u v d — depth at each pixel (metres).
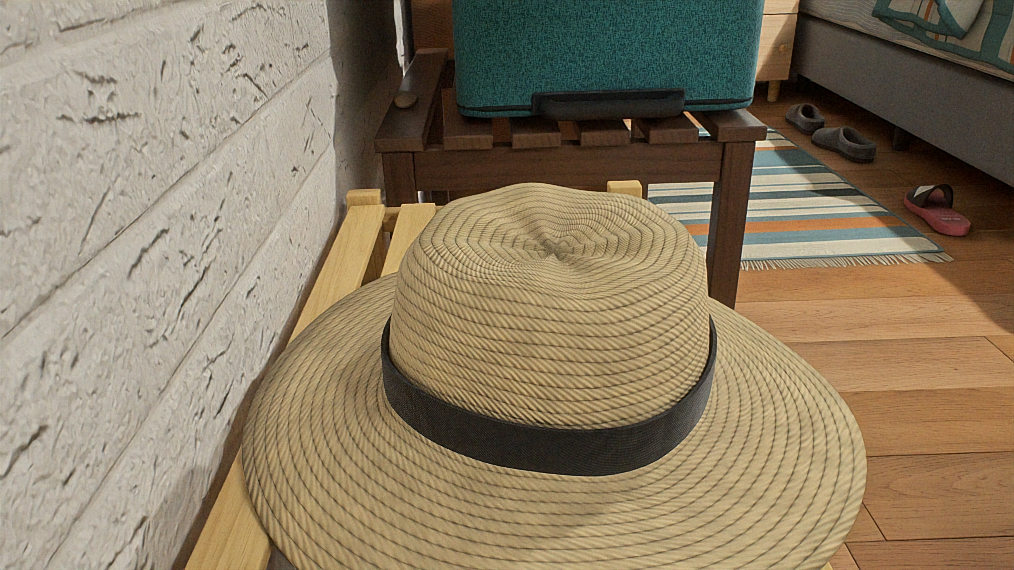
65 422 0.288
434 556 0.343
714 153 0.885
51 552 0.276
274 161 0.570
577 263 0.395
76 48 0.308
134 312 0.348
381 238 0.797
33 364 0.270
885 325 1.428
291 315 0.603
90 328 0.308
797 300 1.527
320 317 0.534
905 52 2.231
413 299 0.379
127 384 0.337
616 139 0.865
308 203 0.671
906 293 1.541
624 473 0.371
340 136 0.828
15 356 0.262
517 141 0.863
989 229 1.824
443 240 0.404
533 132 0.864
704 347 0.403
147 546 0.351
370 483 0.381
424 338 0.377
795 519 0.362
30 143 0.271
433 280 0.374
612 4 0.830
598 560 0.333
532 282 0.359
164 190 0.379
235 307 0.481
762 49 2.902
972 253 1.705
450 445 0.382
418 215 0.748
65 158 0.293
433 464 0.386
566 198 0.464
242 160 0.502
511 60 0.855
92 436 0.307
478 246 0.401
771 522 0.359
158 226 0.374
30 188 0.270
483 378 0.362
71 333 0.294
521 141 0.863
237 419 0.476
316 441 0.413
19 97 0.266
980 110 1.876
